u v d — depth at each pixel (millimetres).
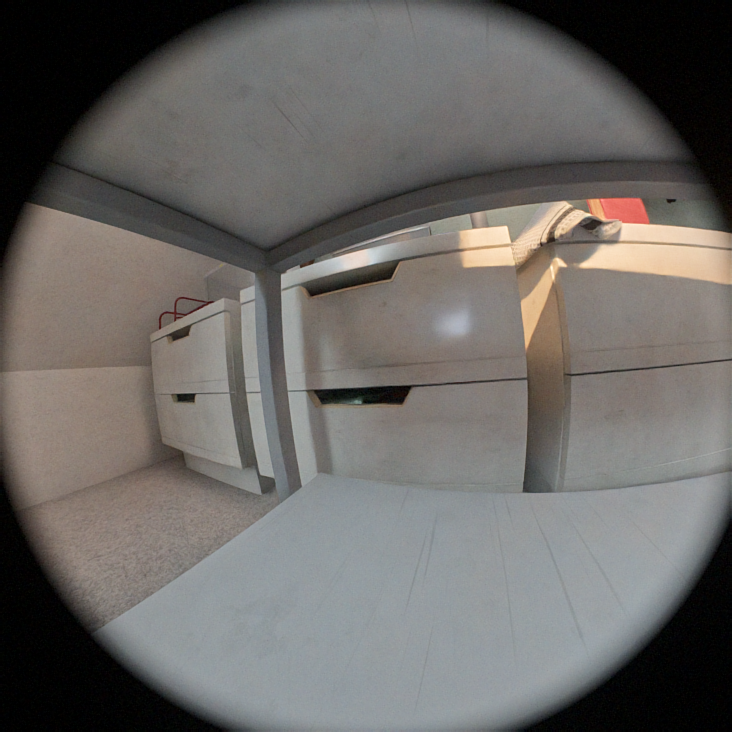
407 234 607
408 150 139
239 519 417
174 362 538
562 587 58
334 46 58
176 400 567
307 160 142
